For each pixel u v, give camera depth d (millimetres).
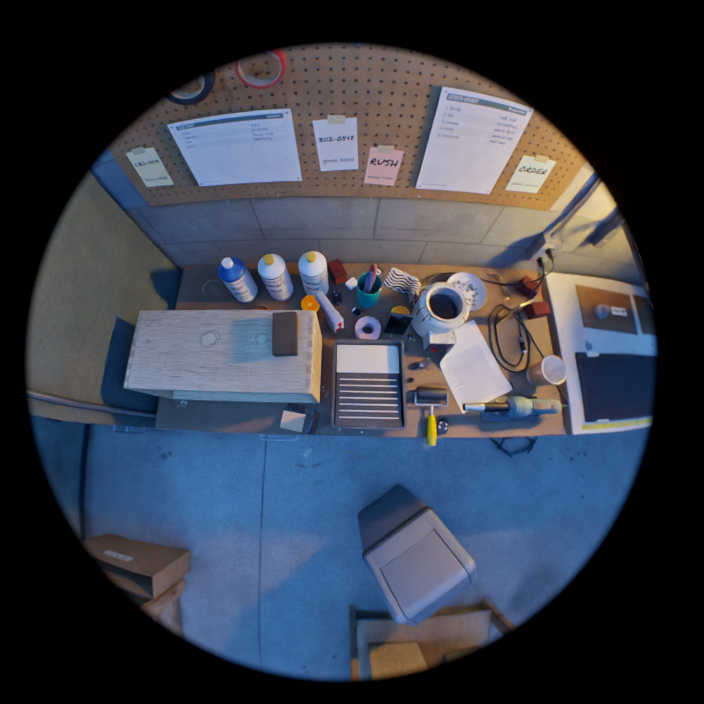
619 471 1697
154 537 1646
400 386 960
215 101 506
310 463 1769
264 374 743
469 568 868
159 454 1787
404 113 542
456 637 1340
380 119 559
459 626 1360
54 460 1449
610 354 986
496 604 1515
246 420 958
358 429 946
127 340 873
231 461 1776
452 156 632
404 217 889
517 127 527
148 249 952
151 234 956
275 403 972
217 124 555
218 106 517
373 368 977
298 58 426
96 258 716
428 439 915
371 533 1245
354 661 1035
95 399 737
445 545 960
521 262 1084
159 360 756
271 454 1785
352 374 974
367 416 917
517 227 891
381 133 593
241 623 1511
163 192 746
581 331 1028
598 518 1621
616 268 1032
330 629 1505
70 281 630
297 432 946
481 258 1080
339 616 1527
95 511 1678
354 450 1786
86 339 702
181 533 1657
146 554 1462
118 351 833
